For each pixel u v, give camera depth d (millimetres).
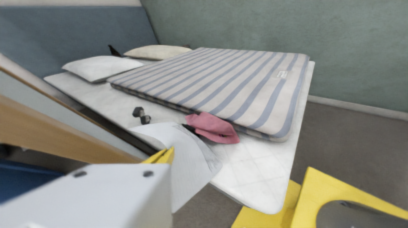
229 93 509
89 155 116
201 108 446
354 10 732
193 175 225
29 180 605
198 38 1389
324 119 1081
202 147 294
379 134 925
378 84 933
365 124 1010
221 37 1251
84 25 1097
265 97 470
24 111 76
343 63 940
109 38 1276
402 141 868
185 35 1444
